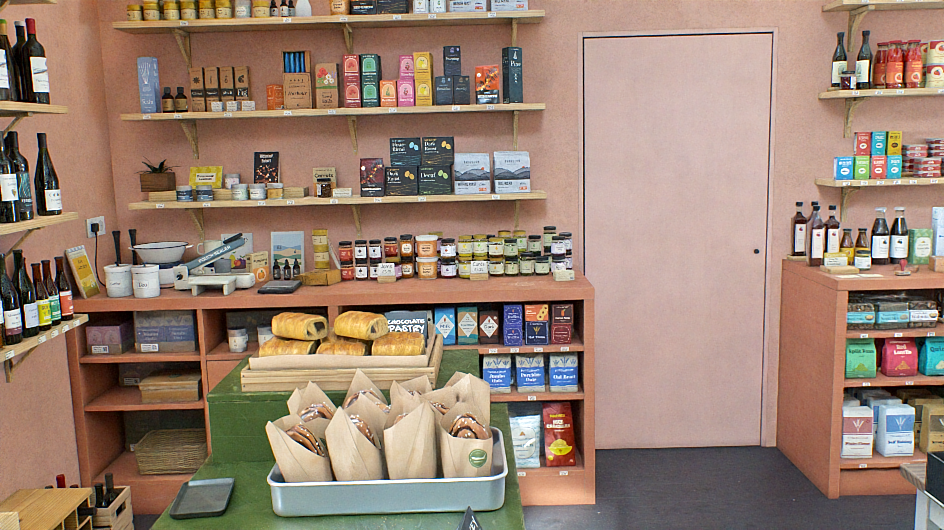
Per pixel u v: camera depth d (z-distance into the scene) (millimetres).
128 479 3486
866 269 3532
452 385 1640
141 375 3696
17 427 3010
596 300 3954
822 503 3429
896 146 3794
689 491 3577
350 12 3646
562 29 3760
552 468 3483
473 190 3676
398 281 3599
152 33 3751
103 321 3542
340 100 3661
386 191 3678
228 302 3350
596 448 4069
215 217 3899
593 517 3358
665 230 3901
